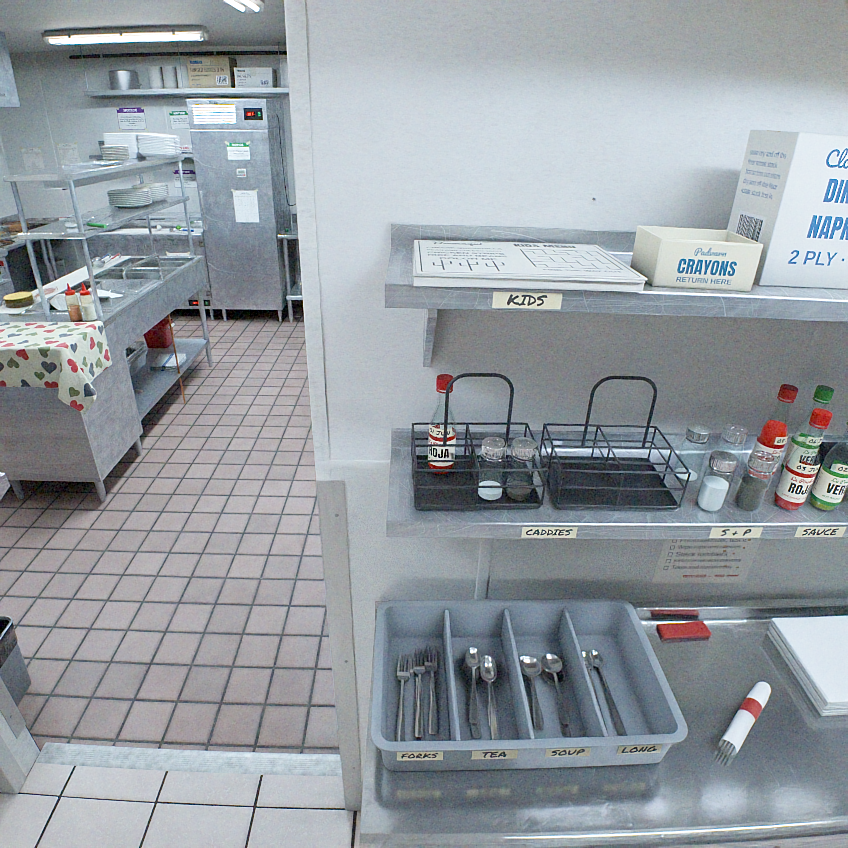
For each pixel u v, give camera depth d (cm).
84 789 169.4
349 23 74.4
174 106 534.6
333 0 73.1
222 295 551.4
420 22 74.5
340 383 100.2
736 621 123.3
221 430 375.0
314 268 90.2
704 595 125.8
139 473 327.6
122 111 535.3
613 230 87.8
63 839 156.0
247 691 204.0
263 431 375.0
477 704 102.7
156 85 513.3
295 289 579.9
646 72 77.4
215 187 503.6
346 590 123.4
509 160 83.1
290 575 257.8
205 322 451.0
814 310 70.3
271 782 174.9
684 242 68.3
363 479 109.8
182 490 314.0
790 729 100.1
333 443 106.1
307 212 86.1
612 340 96.7
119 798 167.8
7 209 561.7
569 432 104.6
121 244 529.9
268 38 466.4
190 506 301.3
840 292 72.8
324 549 117.8
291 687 206.2
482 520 86.7
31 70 515.1
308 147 81.7
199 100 469.8
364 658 134.4
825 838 85.1
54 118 536.3
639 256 75.9
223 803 168.4
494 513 88.3
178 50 487.7
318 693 204.3
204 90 501.7
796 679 109.8
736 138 81.4
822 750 96.2
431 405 102.4
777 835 84.6
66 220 311.5
